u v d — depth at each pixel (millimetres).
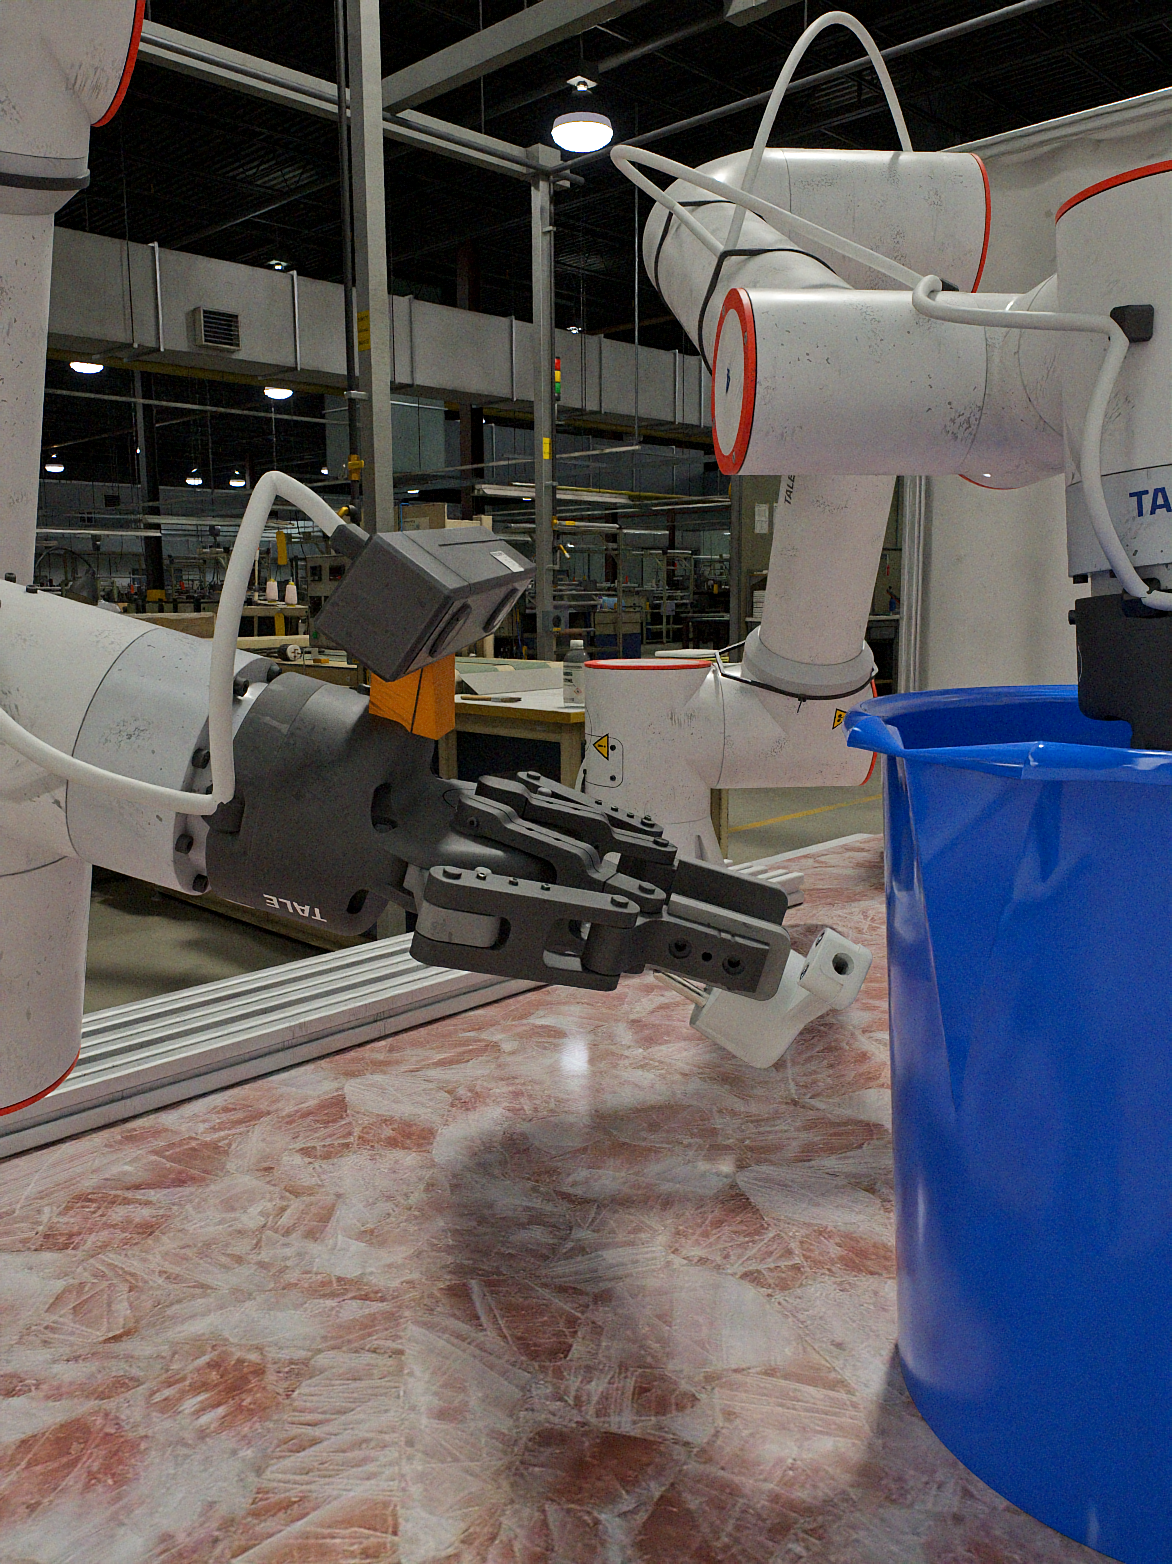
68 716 358
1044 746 358
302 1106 757
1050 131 1378
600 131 11318
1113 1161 376
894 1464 444
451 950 326
